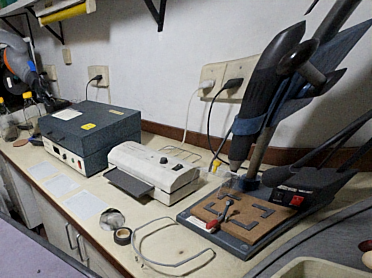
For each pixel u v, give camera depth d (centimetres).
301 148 74.9
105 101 141.4
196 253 59.5
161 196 74.5
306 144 74.6
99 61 131.4
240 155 58.1
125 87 122.8
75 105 121.7
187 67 91.5
